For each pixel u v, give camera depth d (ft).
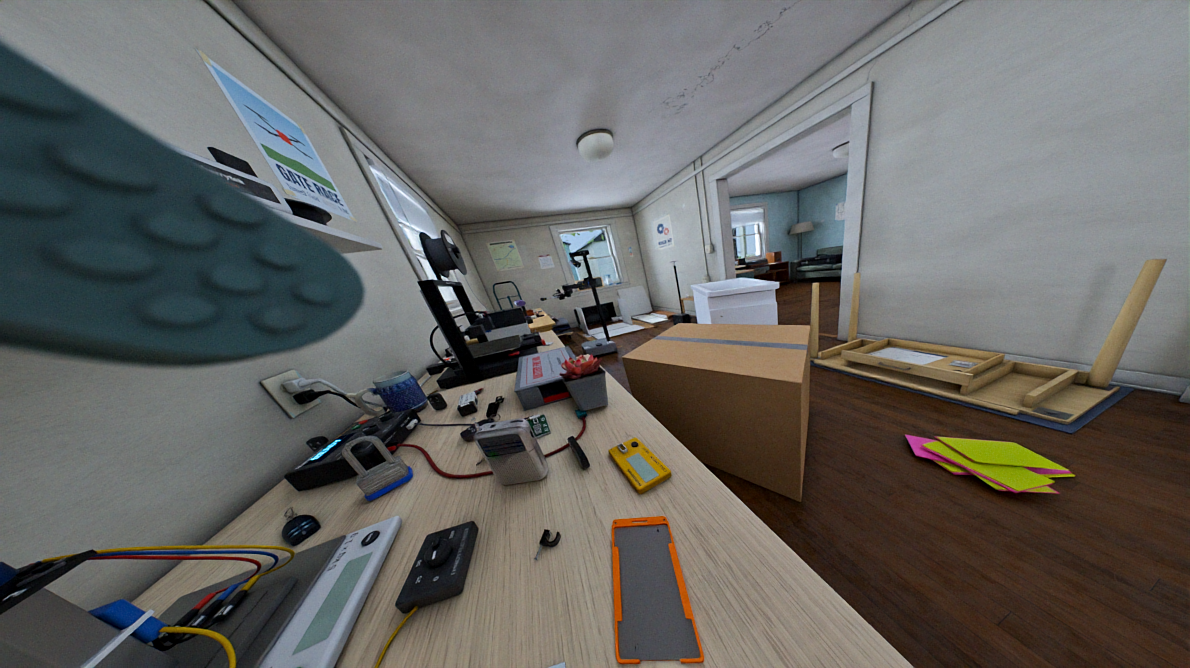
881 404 3.788
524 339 3.820
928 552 2.017
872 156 4.726
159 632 0.566
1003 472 2.407
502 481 1.026
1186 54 2.519
